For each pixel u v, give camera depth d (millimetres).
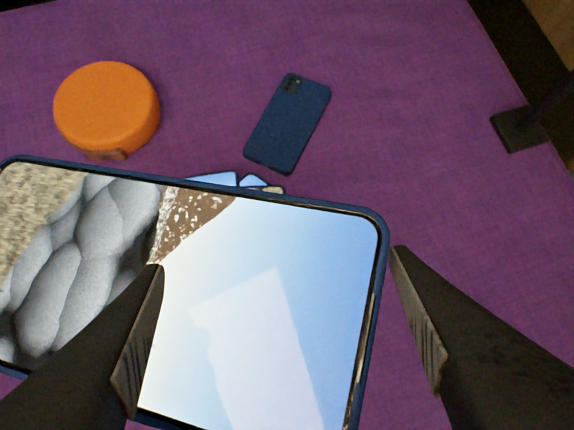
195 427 108
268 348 111
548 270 518
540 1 1422
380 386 466
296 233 122
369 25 633
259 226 125
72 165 148
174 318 120
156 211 135
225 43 611
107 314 104
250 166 548
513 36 1578
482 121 585
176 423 110
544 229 536
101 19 616
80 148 515
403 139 571
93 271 132
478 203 544
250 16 629
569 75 467
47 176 150
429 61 615
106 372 88
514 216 540
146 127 525
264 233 124
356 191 542
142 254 130
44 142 547
